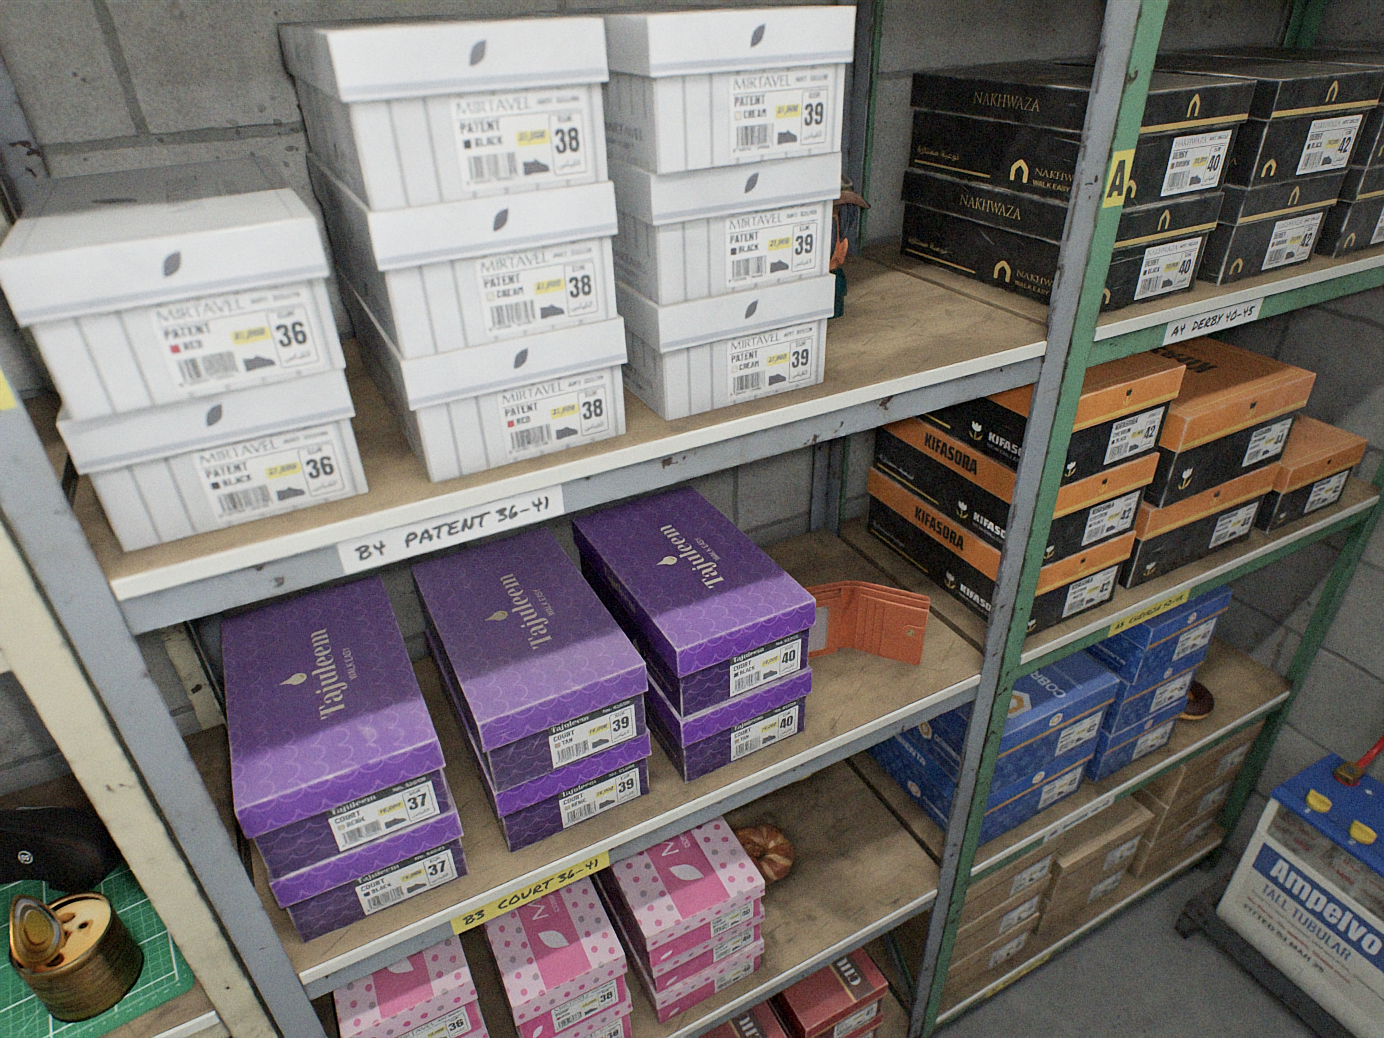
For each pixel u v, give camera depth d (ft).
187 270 1.678
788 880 4.477
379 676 2.747
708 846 3.804
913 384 2.645
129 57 2.431
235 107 2.601
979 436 3.622
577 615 2.987
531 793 2.828
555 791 2.878
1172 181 2.898
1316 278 3.434
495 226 1.897
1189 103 2.749
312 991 2.657
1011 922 5.300
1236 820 6.266
